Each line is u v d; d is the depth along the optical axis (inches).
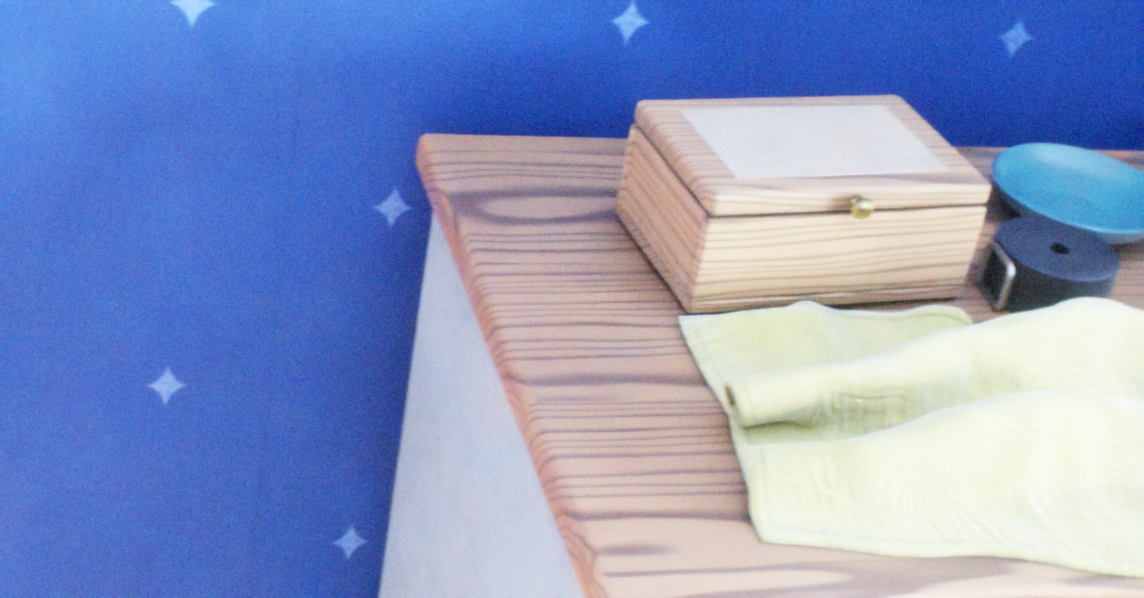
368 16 47.51
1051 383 42.35
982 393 41.56
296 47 47.47
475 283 43.22
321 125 48.70
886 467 37.42
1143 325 43.75
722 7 49.72
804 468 37.43
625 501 37.11
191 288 50.19
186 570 54.76
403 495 52.42
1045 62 52.95
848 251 43.41
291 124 48.49
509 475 42.60
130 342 50.57
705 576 35.59
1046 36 52.53
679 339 42.22
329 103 48.45
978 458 38.32
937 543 37.26
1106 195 50.53
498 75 49.17
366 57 48.05
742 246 42.31
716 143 43.37
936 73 52.29
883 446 37.39
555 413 39.19
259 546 54.94
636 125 44.93
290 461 53.71
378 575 56.51
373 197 50.10
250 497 54.00
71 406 51.13
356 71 48.18
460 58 48.68
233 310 50.82
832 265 43.46
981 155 52.25
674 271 43.32
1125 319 43.44
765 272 42.91
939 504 38.05
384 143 49.38
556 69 49.48
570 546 36.57
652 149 44.09
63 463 51.97
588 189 47.28
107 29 46.08
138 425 51.92
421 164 48.07
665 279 43.76
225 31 46.82
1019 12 51.93
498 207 45.86
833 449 37.49
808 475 37.38
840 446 37.46
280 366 52.05
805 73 51.31
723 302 42.95
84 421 51.46
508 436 42.69
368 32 47.72
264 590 55.79
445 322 48.07
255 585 55.62
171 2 46.12
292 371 52.22
